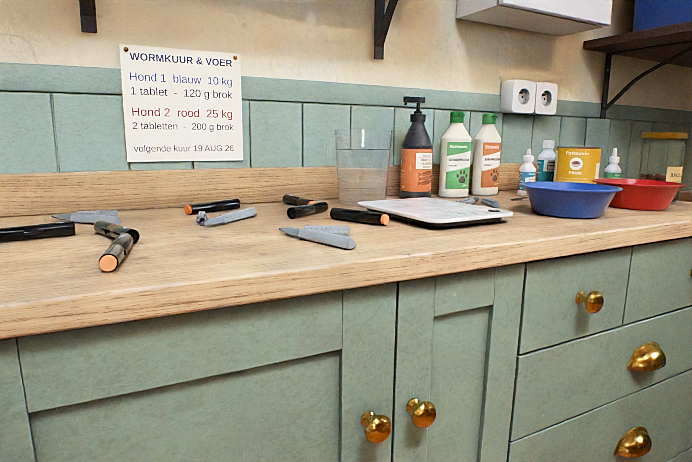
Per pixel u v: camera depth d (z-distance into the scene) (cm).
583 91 134.8
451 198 104.6
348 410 54.2
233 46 88.7
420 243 58.3
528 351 67.0
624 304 76.5
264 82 91.8
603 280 72.2
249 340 47.0
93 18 76.5
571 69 131.2
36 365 38.6
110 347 41.0
